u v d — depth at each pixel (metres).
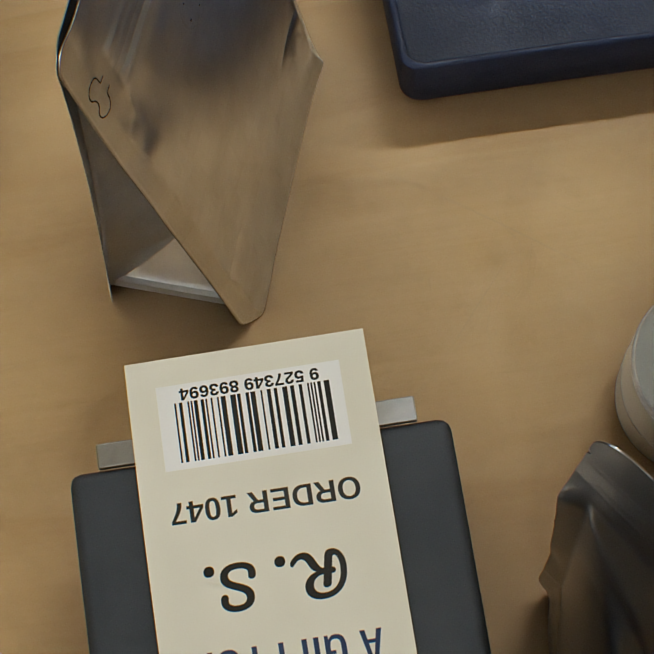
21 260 0.542
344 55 0.563
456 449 0.511
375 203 0.542
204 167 0.453
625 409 0.494
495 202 0.540
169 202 0.429
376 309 0.529
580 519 0.366
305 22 0.568
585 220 0.536
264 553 0.427
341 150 0.550
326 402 0.440
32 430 0.521
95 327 0.532
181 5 0.416
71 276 0.539
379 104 0.555
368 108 0.555
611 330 0.522
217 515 0.431
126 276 0.531
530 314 0.526
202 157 0.449
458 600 0.420
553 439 0.511
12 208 0.549
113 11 0.365
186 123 0.432
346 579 0.423
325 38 0.565
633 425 0.492
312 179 0.546
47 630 0.497
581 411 0.513
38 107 0.562
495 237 0.536
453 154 0.547
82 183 0.551
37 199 0.549
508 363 0.520
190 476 0.435
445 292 0.530
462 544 0.426
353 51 0.563
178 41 0.419
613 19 0.559
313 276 0.534
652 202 0.537
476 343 0.523
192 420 0.440
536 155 0.545
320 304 0.531
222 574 0.425
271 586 0.423
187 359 0.447
